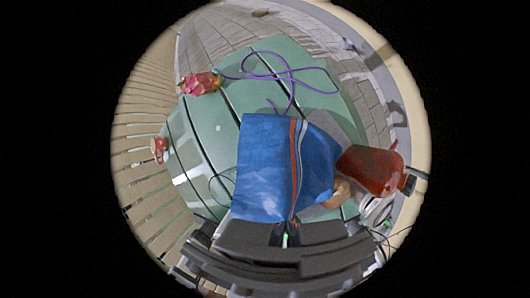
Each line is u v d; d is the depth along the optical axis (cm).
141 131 35.9
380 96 72.9
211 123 25.8
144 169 33.8
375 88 72.3
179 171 30.0
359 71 72.1
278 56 20.8
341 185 19.8
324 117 22.7
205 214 32.0
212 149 26.9
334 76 44.5
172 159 29.6
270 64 21.9
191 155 28.1
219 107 24.9
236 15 62.0
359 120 47.2
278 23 68.0
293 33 71.8
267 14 61.6
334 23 41.3
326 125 23.0
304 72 21.5
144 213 18.9
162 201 39.6
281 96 23.3
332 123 22.7
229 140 26.1
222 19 64.2
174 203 49.3
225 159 27.0
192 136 27.0
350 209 26.3
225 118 25.3
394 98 52.1
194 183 29.8
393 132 77.5
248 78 23.1
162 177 49.2
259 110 24.3
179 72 91.5
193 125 27.9
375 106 77.9
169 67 72.2
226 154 26.8
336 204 19.6
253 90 23.6
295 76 22.0
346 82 79.1
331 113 22.7
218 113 25.2
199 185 29.6
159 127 58.8
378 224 102.3
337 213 26.9
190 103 25.4
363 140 48.8
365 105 80.3
